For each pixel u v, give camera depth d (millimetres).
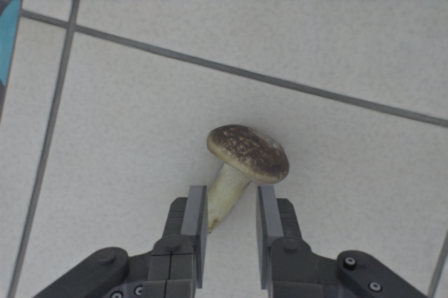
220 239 204
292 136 197
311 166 199
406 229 201
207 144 177
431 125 195
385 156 197
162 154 200
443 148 196
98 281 111
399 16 190
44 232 207
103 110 199
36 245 207
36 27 196
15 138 202
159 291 100
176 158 200
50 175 203
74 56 197
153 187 202
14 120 201
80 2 194
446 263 202
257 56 194
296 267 115
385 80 193
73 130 200
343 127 196
